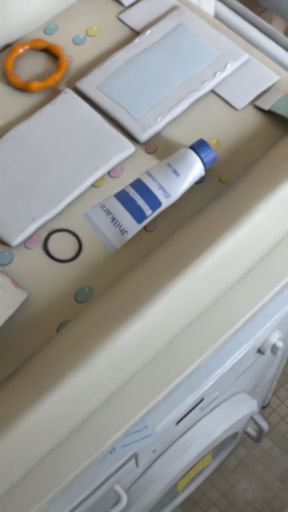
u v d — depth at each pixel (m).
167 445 1.180
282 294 1.109
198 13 1.043
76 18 1.042
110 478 1.017
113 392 0.826
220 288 0.857
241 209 0.848
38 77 0.998
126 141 0.941
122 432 0.826
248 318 0.885
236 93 0.978
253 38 1.289
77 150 0.935
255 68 0.995
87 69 1.002
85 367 0.771
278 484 1.673
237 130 0.957
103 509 1.171
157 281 0.813
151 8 1.043
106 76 0.983
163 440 1.095
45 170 0.922
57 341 0.822
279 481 1.676
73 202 0.915
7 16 1.011
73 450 0.815
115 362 0.786
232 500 1.659
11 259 0.884
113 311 0.802
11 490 0.797
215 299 0.872
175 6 1.045
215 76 0.979
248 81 0.986
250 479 1.679
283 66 1.270
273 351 1.146
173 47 1.002
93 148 0.935
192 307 0.827
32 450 0.758
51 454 0.813
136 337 0.793
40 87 0.978
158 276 0.817
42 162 0.927
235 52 0.998
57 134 0.944
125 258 0.882
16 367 0.827
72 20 1.041
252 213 0.843
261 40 1.283
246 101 0.972
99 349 0.778
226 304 0.887
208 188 0.921
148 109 0.959
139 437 1.021
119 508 1.052
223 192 0.911
